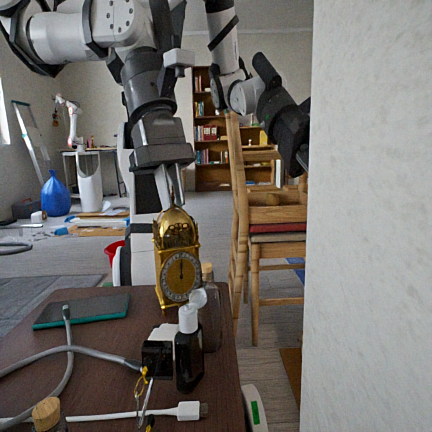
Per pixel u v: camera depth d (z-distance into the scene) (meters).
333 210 0.158
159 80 0.459
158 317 0.491
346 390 0.147
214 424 0.299
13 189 4.419
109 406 0.324
